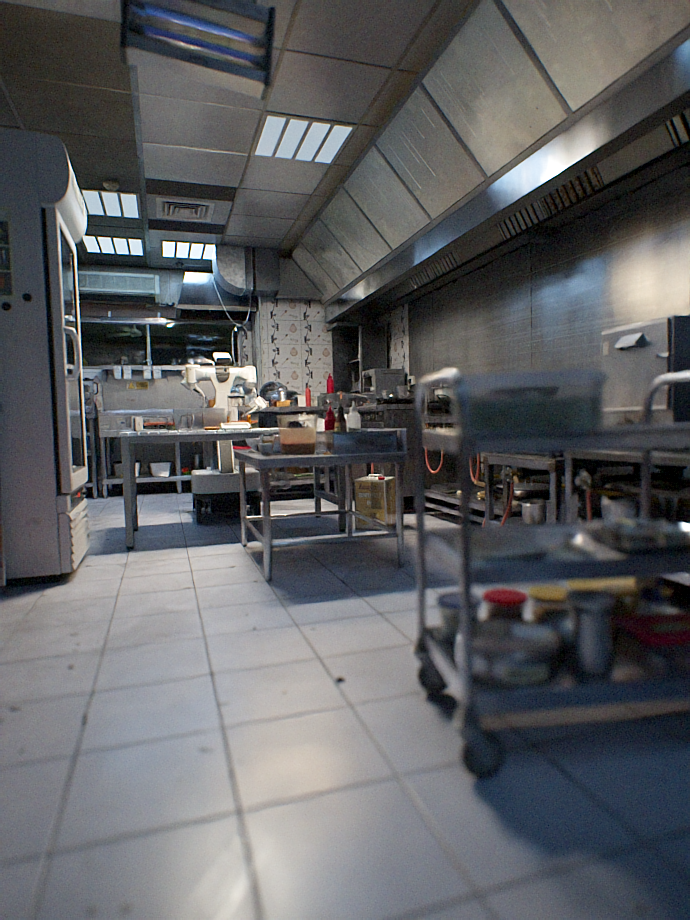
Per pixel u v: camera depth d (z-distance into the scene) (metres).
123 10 2.087
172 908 0.915
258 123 3.653
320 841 1.054
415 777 1.237
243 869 0.992
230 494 4.503
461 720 1.196
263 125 3.674
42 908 0.921
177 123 3.633
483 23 2.658
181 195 4.790
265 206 5.056
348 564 3.101
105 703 1.601
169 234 5.742
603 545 1.366
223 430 3.730
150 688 1.687
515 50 2.640
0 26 2.727
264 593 2.606
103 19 2.699
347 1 2.614
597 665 1.270
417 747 1.350
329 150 4.027
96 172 4.306
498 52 2.711
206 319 7.121
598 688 1.237
